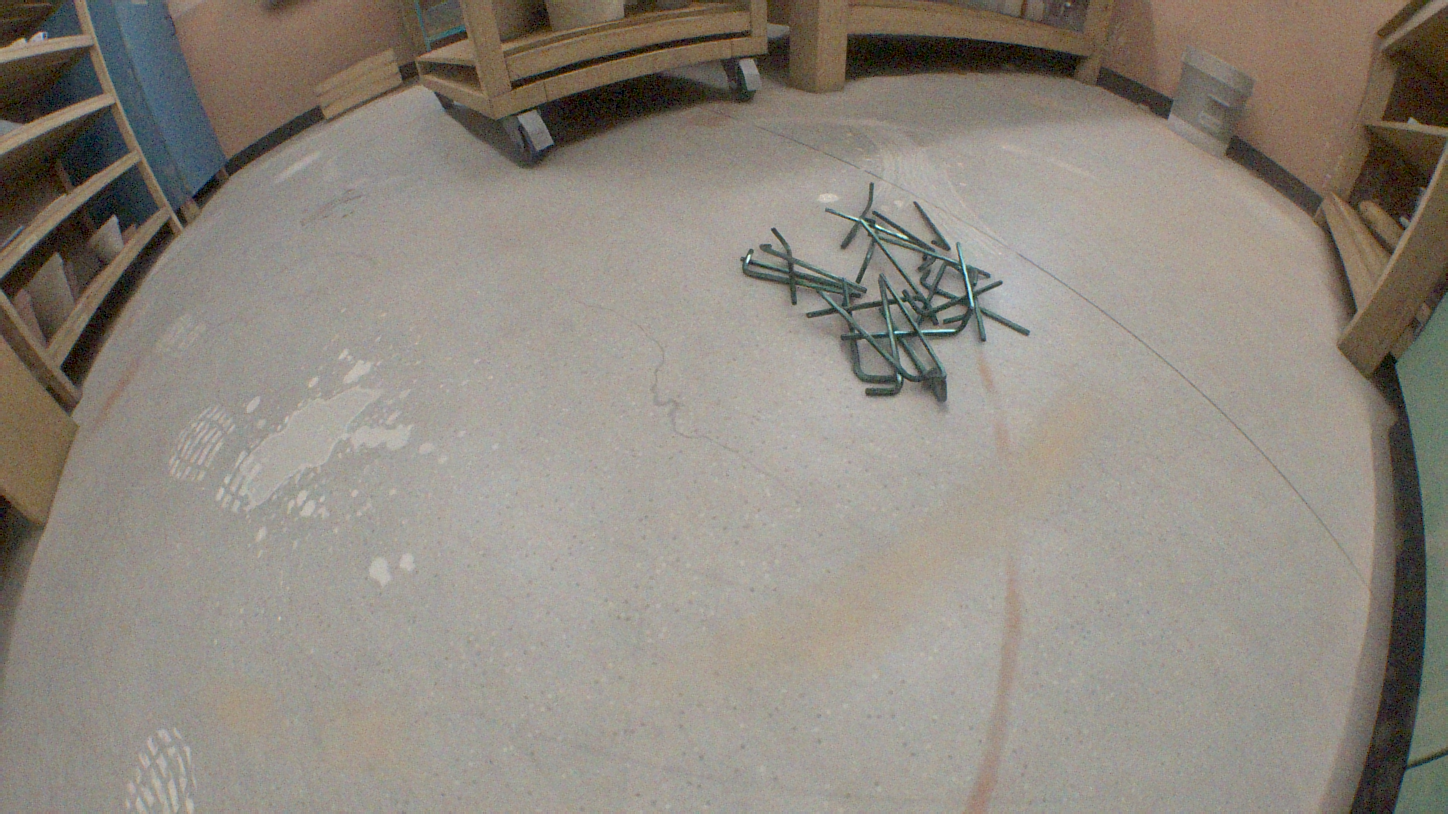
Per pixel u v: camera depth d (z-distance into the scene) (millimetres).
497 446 347
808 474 325
